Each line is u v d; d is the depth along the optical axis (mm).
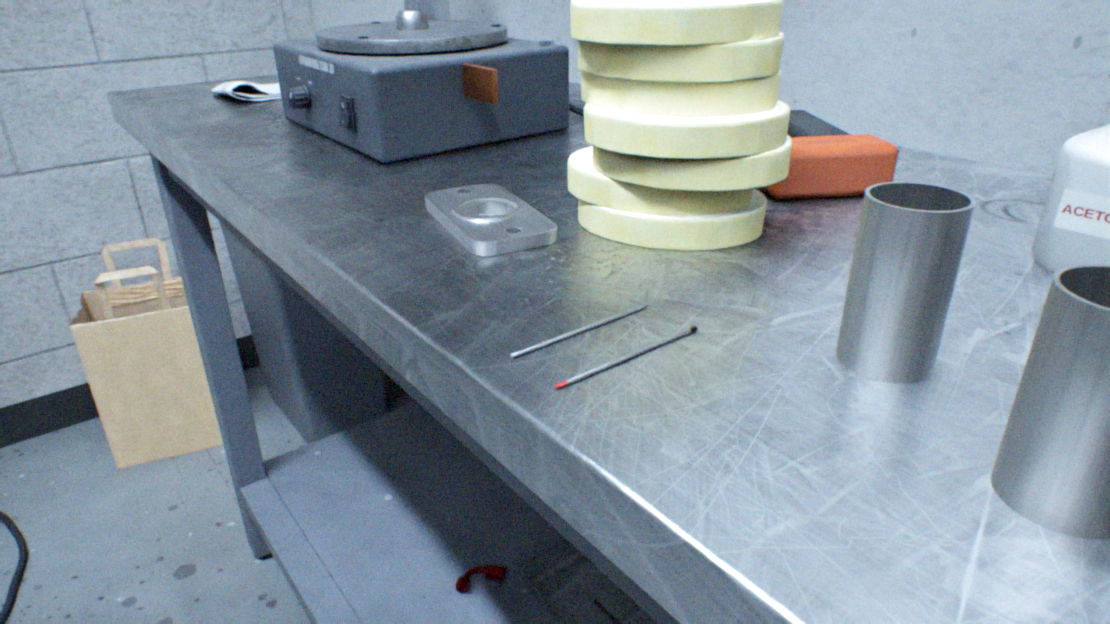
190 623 1266
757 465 282
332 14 1709
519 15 1150
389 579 1109
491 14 1208
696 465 282
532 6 1118
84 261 1692
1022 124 634
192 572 1369
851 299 335
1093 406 228
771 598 225
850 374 339
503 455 342
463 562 1136
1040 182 592
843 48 743
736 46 425
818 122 623
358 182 629
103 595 1325
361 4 1576
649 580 272
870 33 717
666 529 255
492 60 706
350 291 450
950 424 303
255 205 579
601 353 360
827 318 389
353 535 1193
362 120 684
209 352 1186
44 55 1519
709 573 242
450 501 1261
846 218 526
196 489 1578
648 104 450
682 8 412
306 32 1808
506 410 327
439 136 700
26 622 1276
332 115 739
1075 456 236
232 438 1262
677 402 321
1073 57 592
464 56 695
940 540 245
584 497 293
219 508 1523
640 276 442
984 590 227
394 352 418
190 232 1105
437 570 1123
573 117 844
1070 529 246
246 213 601
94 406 1815
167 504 1537
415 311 406
